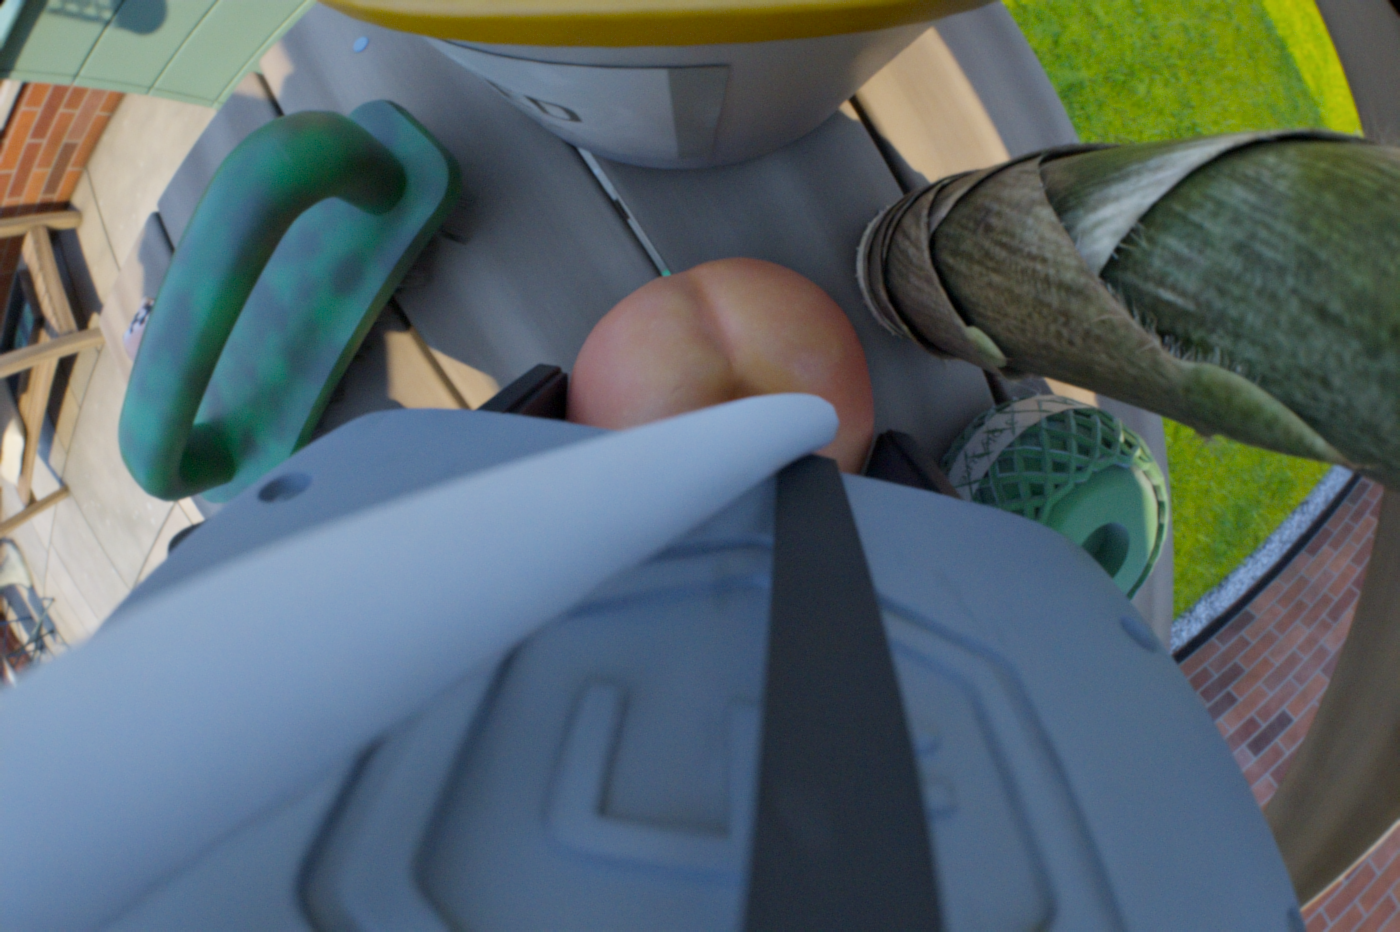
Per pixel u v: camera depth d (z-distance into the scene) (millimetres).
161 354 77
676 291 102
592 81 65
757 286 98
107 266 748
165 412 85
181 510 1072
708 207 145
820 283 154
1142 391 55
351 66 115
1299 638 1006
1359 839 63
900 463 105
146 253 131
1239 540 1242
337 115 78
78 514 1073
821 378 101
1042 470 124
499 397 92
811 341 98
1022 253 66
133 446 85
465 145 133
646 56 55
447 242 147
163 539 1112
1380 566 69
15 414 647
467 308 156
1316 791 104
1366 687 76
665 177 141
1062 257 57
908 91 126
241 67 478
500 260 150
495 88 86
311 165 73
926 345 139
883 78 125
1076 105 762
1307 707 831
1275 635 1103
